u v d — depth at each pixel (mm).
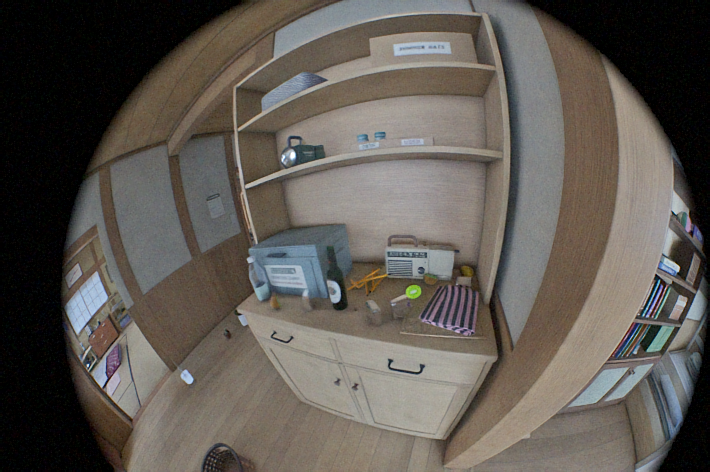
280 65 324
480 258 742
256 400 1229
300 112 521
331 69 448
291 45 344
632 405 516
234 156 1774
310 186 817
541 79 128
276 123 558
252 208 702
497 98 293
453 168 625
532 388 272
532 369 286
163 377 1196
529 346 318
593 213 136
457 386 587
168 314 1309
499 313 554
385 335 555
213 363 1503
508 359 418
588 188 134
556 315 236
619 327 152
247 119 491
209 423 957
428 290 724
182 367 1385
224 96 576
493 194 517
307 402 1167
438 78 336
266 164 701
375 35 254
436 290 701
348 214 855
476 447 511
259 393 1288
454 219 739
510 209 495
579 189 154
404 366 594
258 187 701
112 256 517
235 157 1797
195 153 1188
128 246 709
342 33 224
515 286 462
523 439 847
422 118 539
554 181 229
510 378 379
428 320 571
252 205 698
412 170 674
